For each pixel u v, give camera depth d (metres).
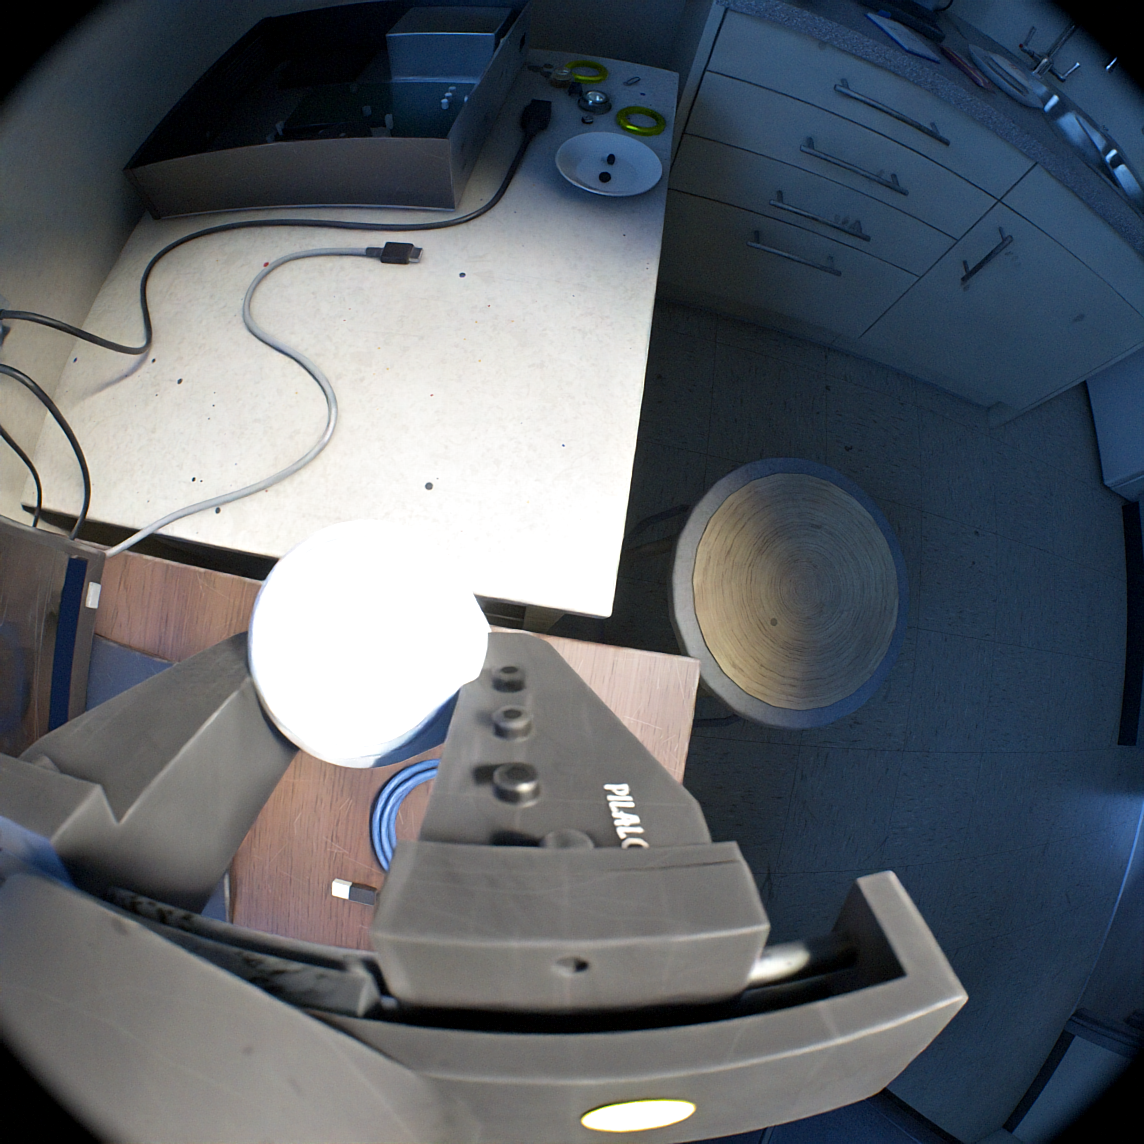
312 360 0.441
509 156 0.496
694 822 0.065
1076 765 1.273
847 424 1.327
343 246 0.461
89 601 0.274
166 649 0.392
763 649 0.649
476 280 0.467
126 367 0.421
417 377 0.448
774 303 1.153
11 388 0.349
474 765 0.076
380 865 0.387
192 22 0.323
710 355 1.312
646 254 0.489
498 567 0.431
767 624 0.654
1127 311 0.693
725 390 1.301
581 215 0.490
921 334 1.098
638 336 0.473
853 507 0.690
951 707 1.247
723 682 0.640
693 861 0.051
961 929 1.157
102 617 0.387
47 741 0.065
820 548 0.676
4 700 0.191
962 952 1.146
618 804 0.068
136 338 0.427
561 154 0.477
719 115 0.682
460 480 0.438
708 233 0.978
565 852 0.052
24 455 0.310
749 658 0.646
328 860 0.383
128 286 0.433
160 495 0.409
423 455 0.438
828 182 0.763
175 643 0.394
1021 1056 1.086
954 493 1.339
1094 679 1.325
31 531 0.212
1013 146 0.508
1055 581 1.350
